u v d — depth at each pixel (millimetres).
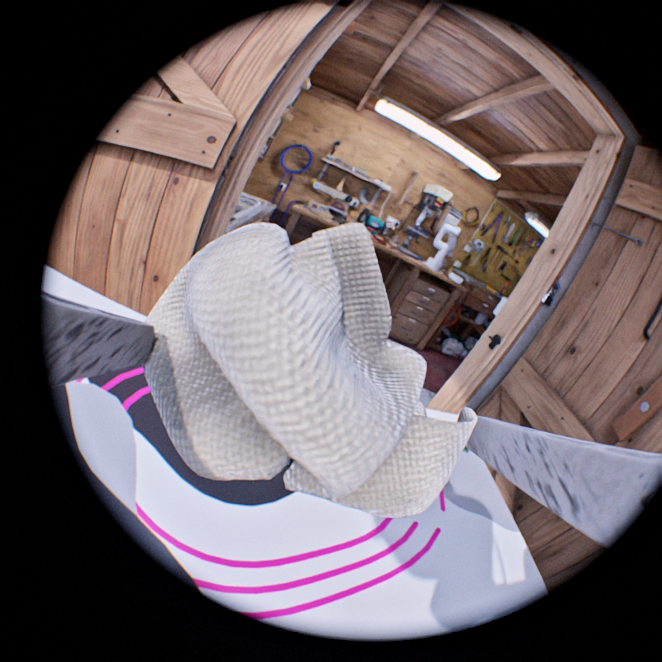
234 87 412
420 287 3002
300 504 284
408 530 309
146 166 426
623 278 628
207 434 51
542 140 1567
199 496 223
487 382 1009
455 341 3637
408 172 2929
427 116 2218
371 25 1041
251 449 52
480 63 1077
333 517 287
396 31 1046
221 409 56
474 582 247
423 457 63
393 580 228
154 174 446
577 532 457
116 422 224
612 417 542
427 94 1779
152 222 503
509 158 2105
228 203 610
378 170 2873
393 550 271
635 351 542
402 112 1931
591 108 607
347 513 301
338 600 183
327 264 66
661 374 448
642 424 432
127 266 522
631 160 613
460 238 3399
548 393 744
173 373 59
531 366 852
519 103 1291
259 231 58
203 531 190
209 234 614
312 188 2856
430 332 3250
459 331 4201
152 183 455
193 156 452
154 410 277
